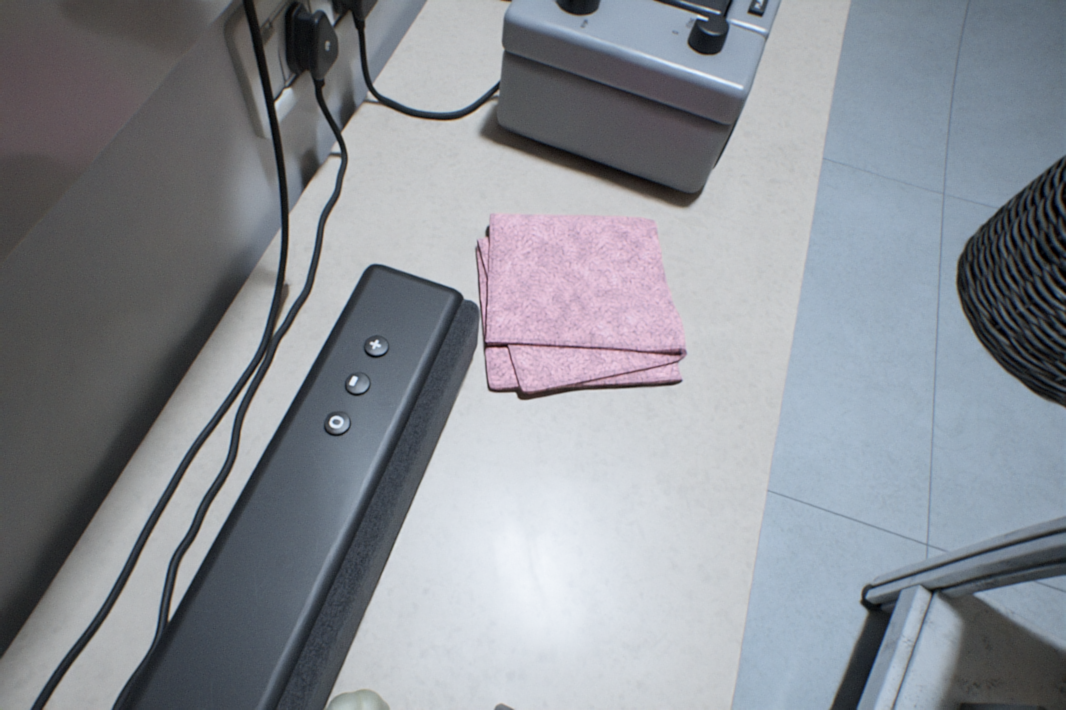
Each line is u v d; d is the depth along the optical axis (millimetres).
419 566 423
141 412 458
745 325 524
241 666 332
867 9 1590
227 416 459
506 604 417
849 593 971
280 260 469
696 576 434
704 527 449
